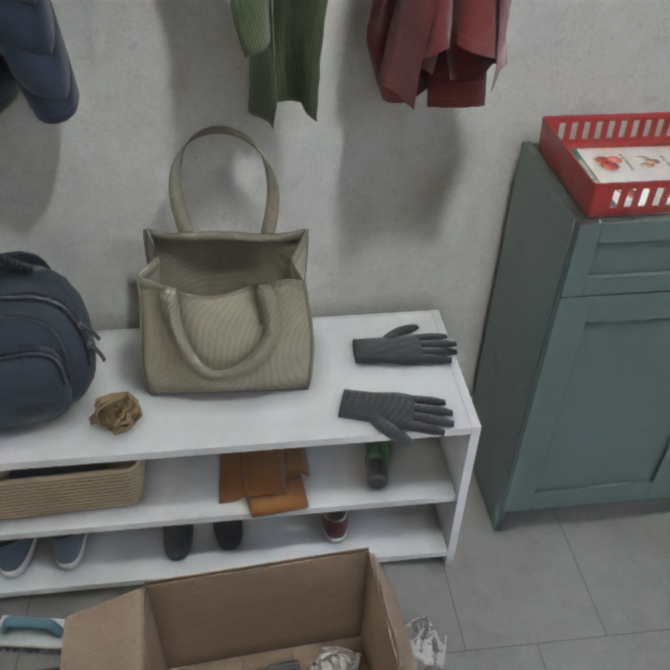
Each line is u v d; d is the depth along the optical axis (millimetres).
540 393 1457
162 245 1433
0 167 1382
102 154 1389
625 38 1361
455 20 1075
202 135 1295
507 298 1576
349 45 1312
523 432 1535
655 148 1412
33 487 1430
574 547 1746
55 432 1384
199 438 1377
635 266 1290
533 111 1433
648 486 1698
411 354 1542
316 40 1152
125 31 1254
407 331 1604
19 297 1255
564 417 1523
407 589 1657
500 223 1589
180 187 1365
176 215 1386
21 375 1260
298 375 1439
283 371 1411
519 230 1481
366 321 1646
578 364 1429
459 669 1520
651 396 1513
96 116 1341
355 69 1341
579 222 1216
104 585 1599
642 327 1385
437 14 1045
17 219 1454
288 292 1314
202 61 1301
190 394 1465
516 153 1487
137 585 1655
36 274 1302
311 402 1453
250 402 1450
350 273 1628
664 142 1432
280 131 1400
